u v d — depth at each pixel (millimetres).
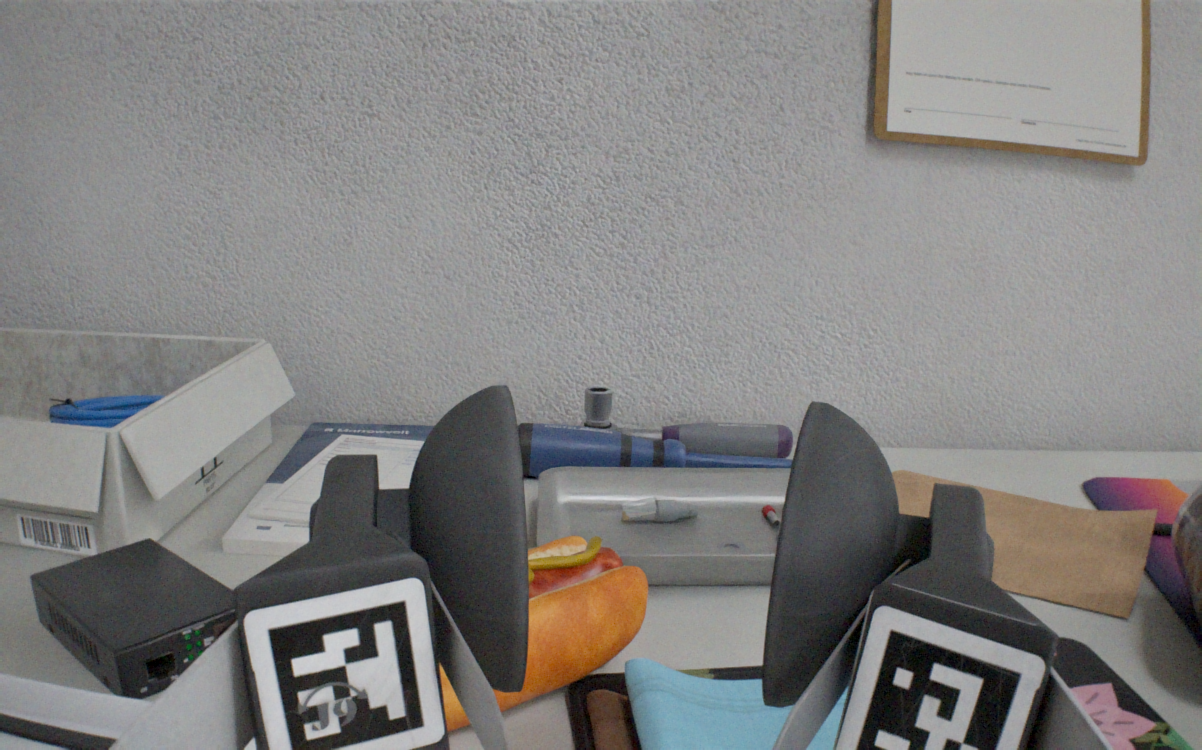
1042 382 764
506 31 704
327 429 694
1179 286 742
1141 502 610
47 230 743
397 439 672
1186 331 751
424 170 730
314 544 97
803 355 761
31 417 694
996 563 525
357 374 770
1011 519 587
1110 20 671
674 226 738
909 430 775
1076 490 640
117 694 363
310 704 91
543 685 371
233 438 572
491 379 769
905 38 684
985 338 756
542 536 496
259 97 717
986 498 622
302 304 756
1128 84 683
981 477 665
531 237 742
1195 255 735
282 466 617
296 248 745
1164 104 705
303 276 751
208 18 701
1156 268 738
